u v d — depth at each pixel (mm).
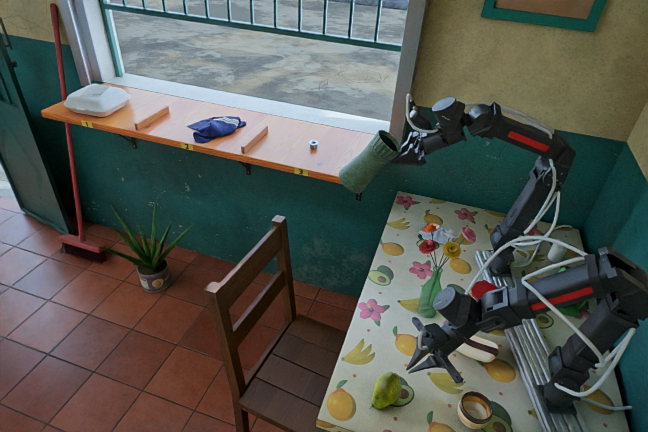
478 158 1696
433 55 1543
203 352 2012
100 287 2302
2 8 2050
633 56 1355
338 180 1506
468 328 948
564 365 942
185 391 1852
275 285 1444
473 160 1707
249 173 2103
